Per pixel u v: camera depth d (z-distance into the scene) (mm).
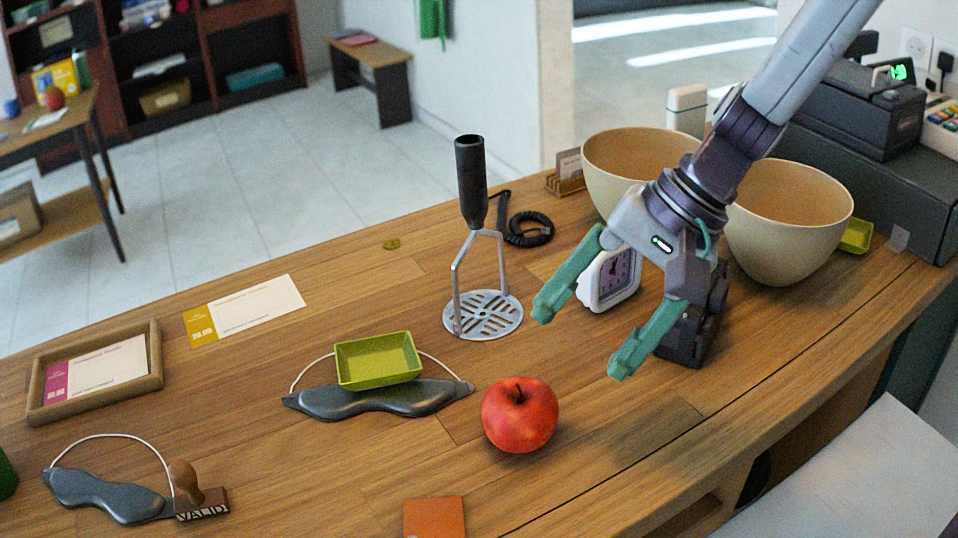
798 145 942
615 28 5543
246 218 2902
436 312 760
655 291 768
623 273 753
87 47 3507
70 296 2423
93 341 704
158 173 3471
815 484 610
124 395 636
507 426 542
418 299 783
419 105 3722
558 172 979
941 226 731
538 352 691
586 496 527
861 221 840
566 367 669
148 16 3713
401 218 952
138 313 782
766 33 5492
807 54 346
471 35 2871
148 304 799
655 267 810
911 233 785
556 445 580
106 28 3626
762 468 1139
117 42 3871
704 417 592
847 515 565
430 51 3335
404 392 635
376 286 811
